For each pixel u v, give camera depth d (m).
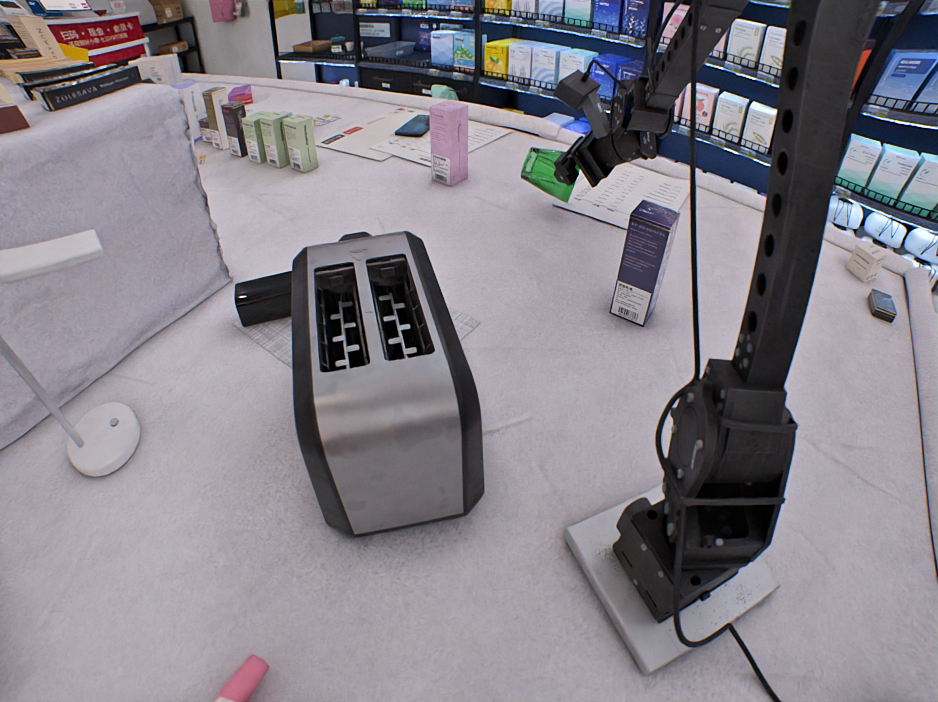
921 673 0.348
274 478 0.517
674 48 0.466
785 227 0.265
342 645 0.391
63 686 0.338
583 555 0.440
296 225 0.895
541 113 2.812
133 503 0.478
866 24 0.209
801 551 0.438
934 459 0.497
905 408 0.572
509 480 0.522
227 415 0.577
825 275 0.812
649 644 0.372
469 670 0.378
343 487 0.396
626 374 0.630
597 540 0.451
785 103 0.250
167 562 0.432
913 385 0.605
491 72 2.413
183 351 0.656
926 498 0.468
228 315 0.712
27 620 0.373
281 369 0.634
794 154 0.246
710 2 0.350
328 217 0.914
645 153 0.710
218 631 0.387
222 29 3.980
